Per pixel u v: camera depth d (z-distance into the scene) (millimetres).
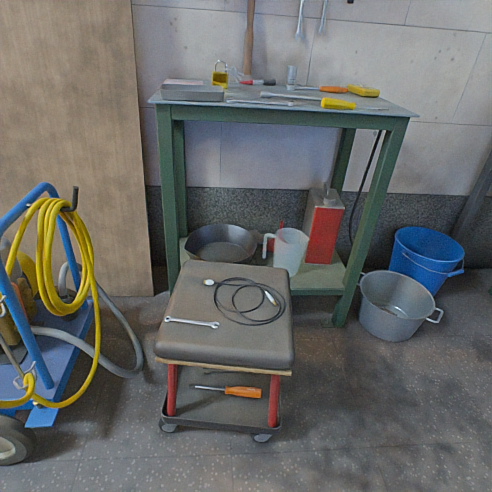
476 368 1187
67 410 966
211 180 1352
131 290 1366
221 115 840
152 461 870
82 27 942
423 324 1355
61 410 965
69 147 1090
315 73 1157
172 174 917
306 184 1392
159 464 865
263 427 845
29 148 1081
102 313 1294
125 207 1201
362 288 1367
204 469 863
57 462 852
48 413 790
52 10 918
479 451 945
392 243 1586
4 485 802
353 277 1175
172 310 779
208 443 918
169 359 722
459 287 1575
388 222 1518
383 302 1445
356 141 1303
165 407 899
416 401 1065
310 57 1128
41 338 942
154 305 1349
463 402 1072
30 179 1127
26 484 807
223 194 1382
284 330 750
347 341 1257
